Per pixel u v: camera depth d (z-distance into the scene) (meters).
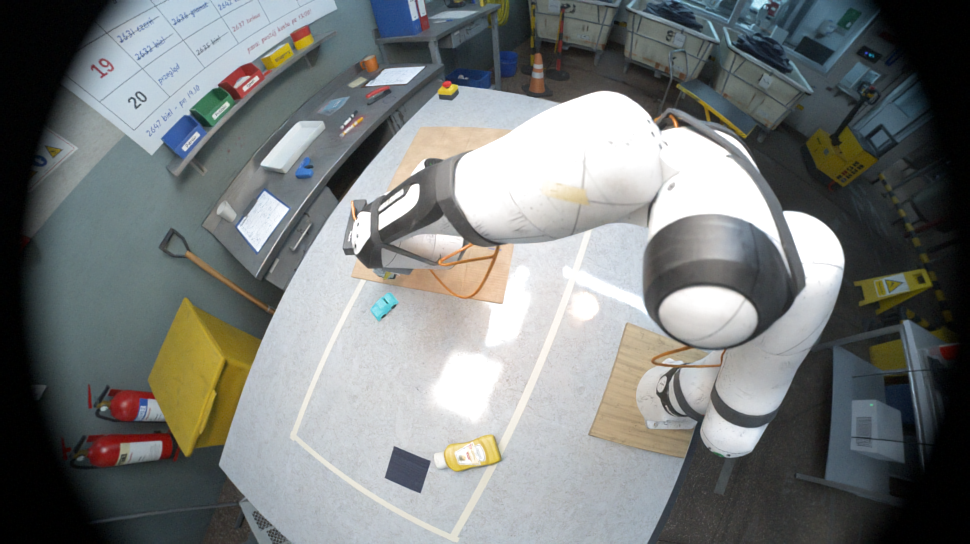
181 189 0.707
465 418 0.636
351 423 0.633
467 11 1.424
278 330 0.745
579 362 0.673
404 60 1.657
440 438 0.618
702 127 0.159
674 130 0.188
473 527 0.516
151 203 0.594
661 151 0.161
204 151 0.747
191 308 0.772
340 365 0.698
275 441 0.600
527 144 0.198
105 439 0.457
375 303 0.726
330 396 0.663
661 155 0.160
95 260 0.437
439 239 0.421
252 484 0.532
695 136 0.169
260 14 0.632
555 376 0.664
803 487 0.914
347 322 0.746
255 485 0.532
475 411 0.642
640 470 0.543
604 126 0.154
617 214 0.199
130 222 0.532
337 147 1.035
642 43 2.178
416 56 1.736
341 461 0.588
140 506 0.595
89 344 0.443
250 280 1.283
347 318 0.751
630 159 0.156
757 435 0.225
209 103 0.658
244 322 1.301
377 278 0.790
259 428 0.614
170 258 0.743
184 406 0.598
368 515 0.525
